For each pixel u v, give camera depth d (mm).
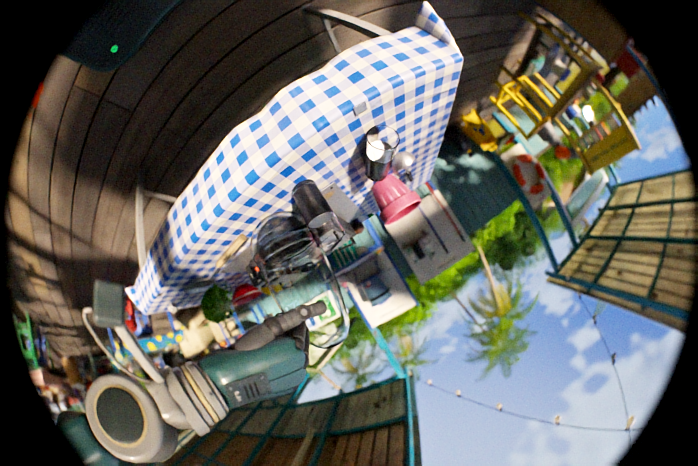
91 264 594
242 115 789
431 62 240
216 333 2464
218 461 1346
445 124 459
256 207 387
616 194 1351
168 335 1214
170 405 63
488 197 2148
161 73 324
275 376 142
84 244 470
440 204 2179
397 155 478
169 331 3361
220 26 318
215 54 419
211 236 372
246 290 788
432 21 208
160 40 203
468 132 2014
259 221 445
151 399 56
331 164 400
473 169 2220
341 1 418
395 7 497
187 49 319
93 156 293
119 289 59
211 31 315
